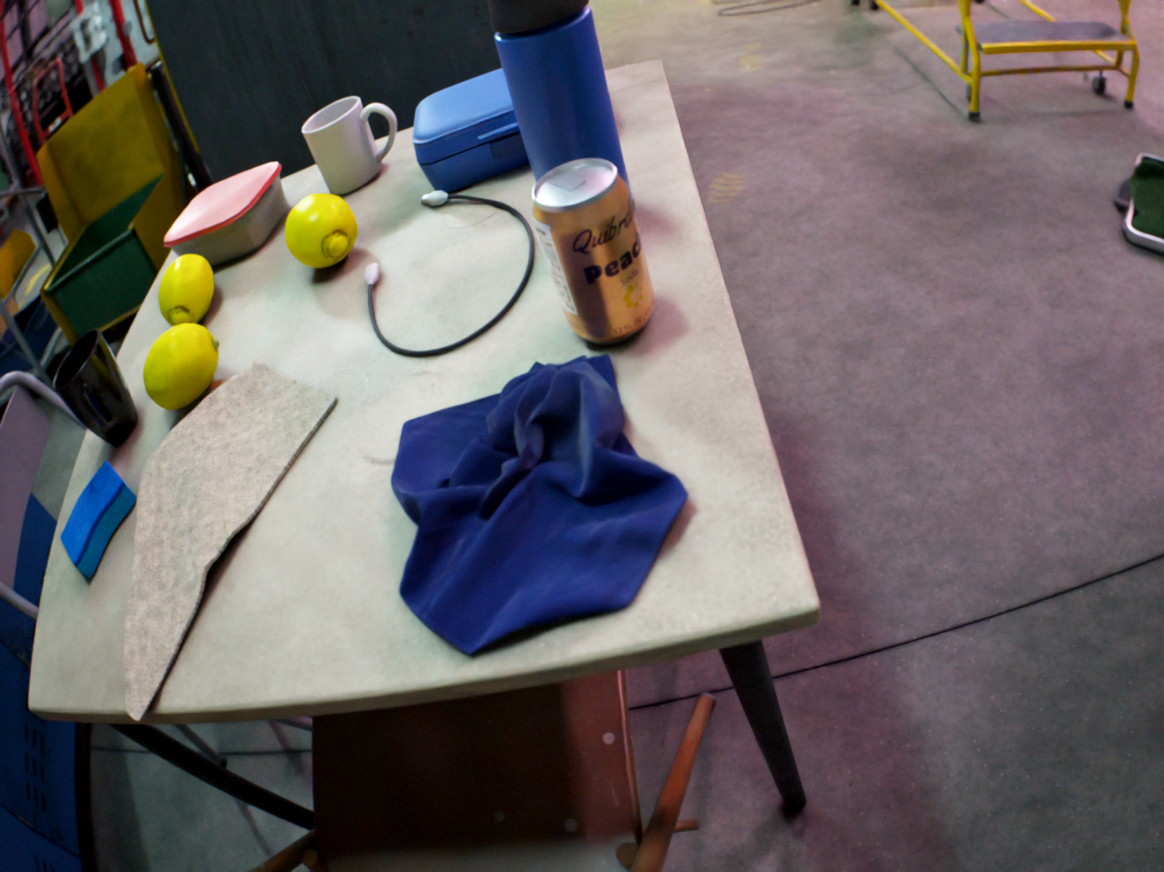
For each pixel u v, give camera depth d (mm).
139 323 639
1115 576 1165
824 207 1866
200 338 506
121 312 1835
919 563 1217
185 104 1329
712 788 999
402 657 374
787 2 2956
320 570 412
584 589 390
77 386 426
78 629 372
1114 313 1561
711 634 381
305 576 410
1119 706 1021
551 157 531
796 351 1544
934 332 1553
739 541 413
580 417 449
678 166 669
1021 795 953
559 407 444
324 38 1395
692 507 430
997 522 1254
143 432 513
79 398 433
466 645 372
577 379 444
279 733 1038
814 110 2222
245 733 1030
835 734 1043
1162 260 1674
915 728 1039
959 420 1401
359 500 447
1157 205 1740
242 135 1484
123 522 444
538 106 496
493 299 567
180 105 1350
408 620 389
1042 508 1263
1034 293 1615
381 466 465
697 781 1007
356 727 619
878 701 1071
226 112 1412
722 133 2163
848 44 2577
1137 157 1989
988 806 949
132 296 1817
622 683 655
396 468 447
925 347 1527
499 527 405
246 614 391
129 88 1578
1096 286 1621
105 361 460
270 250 678
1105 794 934
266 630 383
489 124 650
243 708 349
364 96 1560
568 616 383
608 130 543
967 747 1011
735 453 452
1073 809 927
